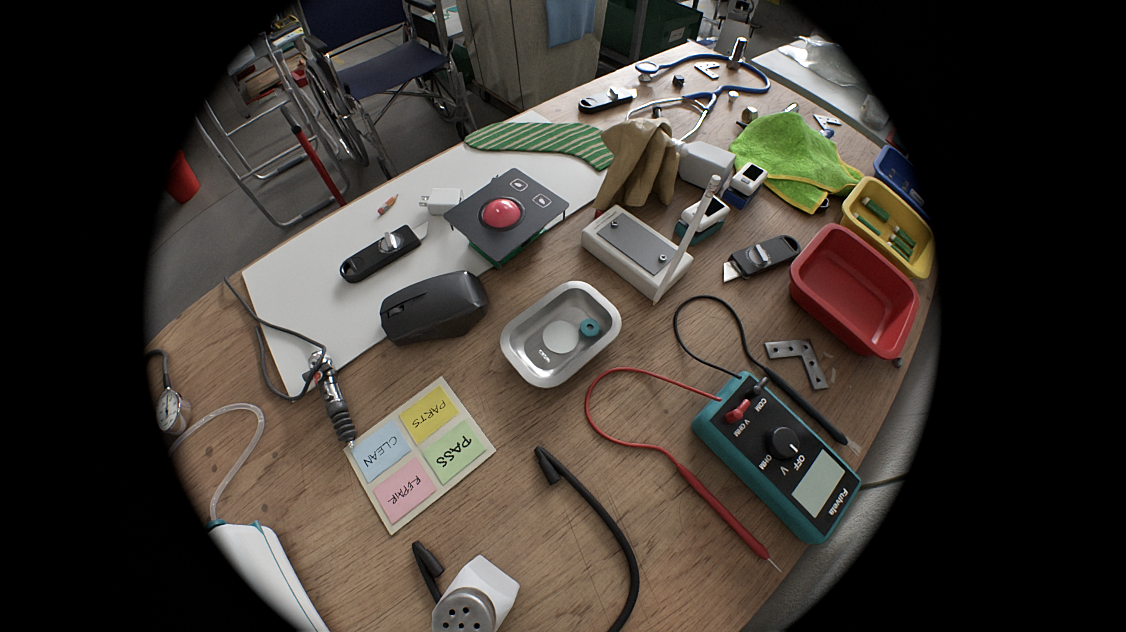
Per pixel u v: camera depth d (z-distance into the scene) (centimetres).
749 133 53.3
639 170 45.2
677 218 47.5
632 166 43.3
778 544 28.5
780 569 27.4
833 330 37.6
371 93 141.7
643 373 36.7
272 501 31.1
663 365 37.3
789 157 50.3
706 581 27.5
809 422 33.7
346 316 40.8
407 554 29.2
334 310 41.2
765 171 46.6
